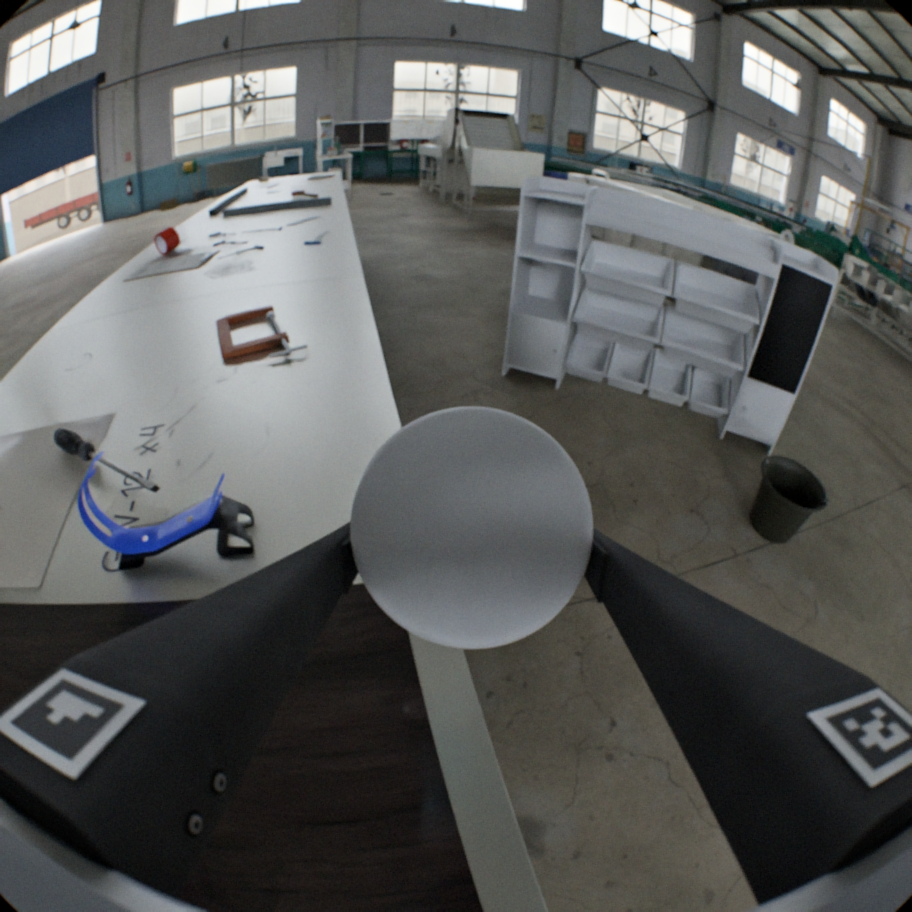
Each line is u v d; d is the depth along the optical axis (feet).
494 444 0.384
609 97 34.102
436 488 0.373
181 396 2.195
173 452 1.840
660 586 0.266
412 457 0.377
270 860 0.727
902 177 38.517
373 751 0.996
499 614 0.356
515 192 18.594
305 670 1.156
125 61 20.796
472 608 0.356
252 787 0.871
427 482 0.373
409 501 0.369
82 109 22.319
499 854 0.801
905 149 35.058
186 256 4.592
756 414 6.348
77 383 2.312
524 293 7.614
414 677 1.172
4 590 1.133
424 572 0.359
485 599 0.358
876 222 48.001
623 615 0.301
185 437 1.927
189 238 5.555
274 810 0.834
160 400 2.162
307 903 0.654
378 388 2.301
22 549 1.296
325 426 2.035
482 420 0.388
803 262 5.454
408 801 0.899
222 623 0.191
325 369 2.435
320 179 11.440
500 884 0.737
